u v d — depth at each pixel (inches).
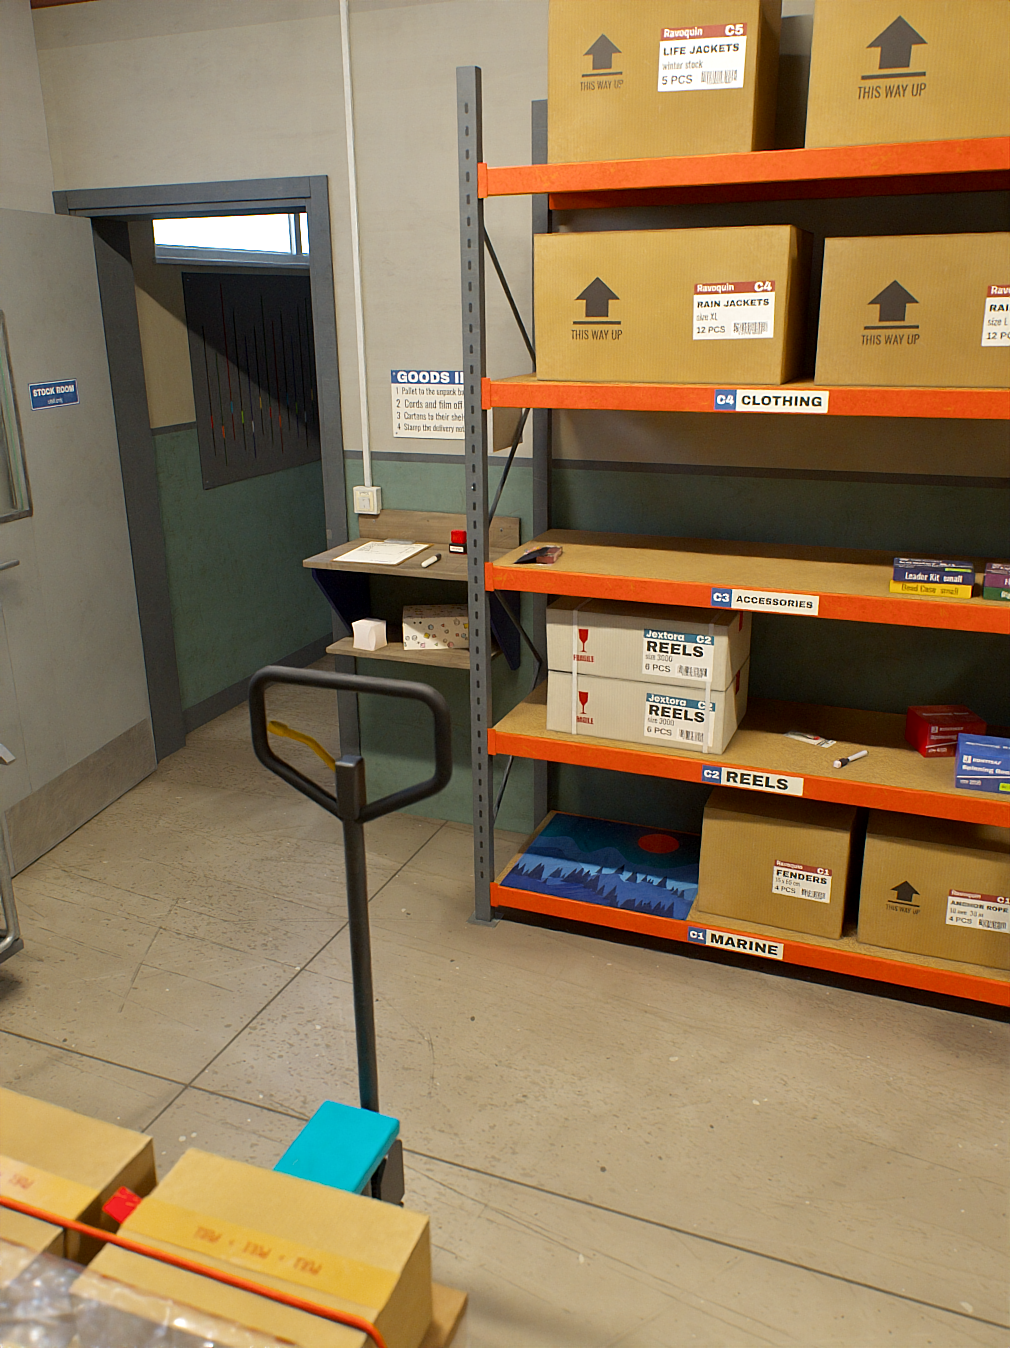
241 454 193.77
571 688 119.32
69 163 146.23
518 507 136.95
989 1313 79.22
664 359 104.54
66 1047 108.86
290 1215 50.17
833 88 92.09
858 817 120.58
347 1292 46.19
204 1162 53.32
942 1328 78.12
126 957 123.73
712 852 118.94
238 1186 51.85
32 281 137.11
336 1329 44.57
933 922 111.71
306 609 219.88
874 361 97.64
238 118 135.38
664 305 103.06
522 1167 93.06
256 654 205.09
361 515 144.86
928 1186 90.55
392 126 128.52
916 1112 98.75
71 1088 103.15
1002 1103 99.72
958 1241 85.26
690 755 114.83
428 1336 51.02
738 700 120.43
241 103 134.65
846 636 126.55
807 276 108.93
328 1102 76.38
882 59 90.05
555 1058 106.35
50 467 142.83
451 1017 112.63
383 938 126.76
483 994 116.30
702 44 95.42
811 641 128.24
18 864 141.65
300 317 206.44
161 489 175.15
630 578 110.30
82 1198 51.23
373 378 139.07
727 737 116.64
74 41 140.58
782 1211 88.25
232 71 133.85
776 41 104.53
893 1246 84.89
